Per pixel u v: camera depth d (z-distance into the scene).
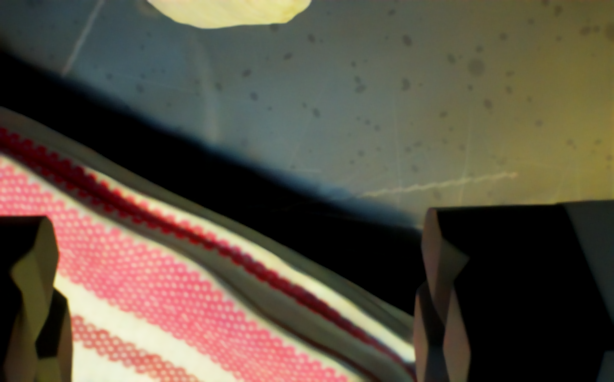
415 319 0.083
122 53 0.192
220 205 0.203
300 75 0.189
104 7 0.188
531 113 0.186
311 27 0.185
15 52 0.194
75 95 0.196
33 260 0.069
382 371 0.187
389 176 0.195
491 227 0.071
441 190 0.195
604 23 0.178
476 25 0.181
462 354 0.064
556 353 0.061
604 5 0.176
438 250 0.071
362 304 0.190
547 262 0.068
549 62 0.182
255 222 0.203
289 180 0.198
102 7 0.188
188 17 0.149
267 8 0.144
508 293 0.065
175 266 0.186
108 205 0.186
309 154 0.196
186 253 0.187
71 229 0.185
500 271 0.067
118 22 0.189
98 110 0.197
